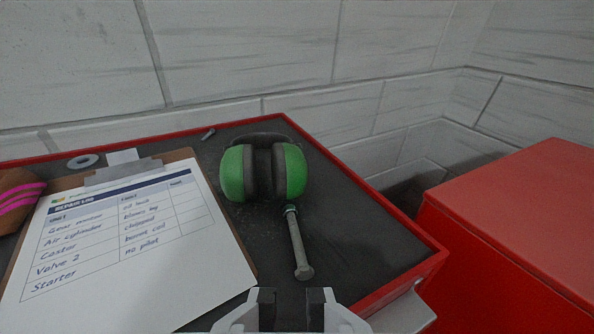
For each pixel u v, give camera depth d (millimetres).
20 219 306
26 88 373
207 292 243
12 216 305
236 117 560
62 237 294
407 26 650
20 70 361
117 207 335
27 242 288
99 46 383
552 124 723
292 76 570
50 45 360
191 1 405
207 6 419
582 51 647
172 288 246
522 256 345
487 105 851
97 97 417
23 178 345
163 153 451
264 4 459
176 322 221
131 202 344
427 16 664
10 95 370
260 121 582
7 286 248
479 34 815
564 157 566
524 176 501
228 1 429
